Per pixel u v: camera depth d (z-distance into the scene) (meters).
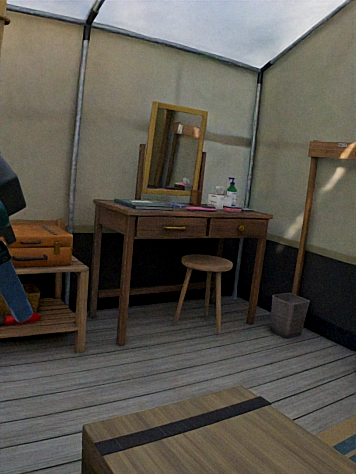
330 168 2.530
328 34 2.497
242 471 0.714
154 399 1.725
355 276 2.378
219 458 0.748
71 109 2.353
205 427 0.847
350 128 2.396
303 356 2.287
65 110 2.333
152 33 2.491
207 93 2.816
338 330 2.491
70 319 2.127
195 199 2.933
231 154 3.034
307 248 2.694
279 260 2.906
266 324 2.757
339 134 2.464
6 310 2.051
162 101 2.648
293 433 0.843
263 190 3.042
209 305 3.049
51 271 1.919
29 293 2.260
